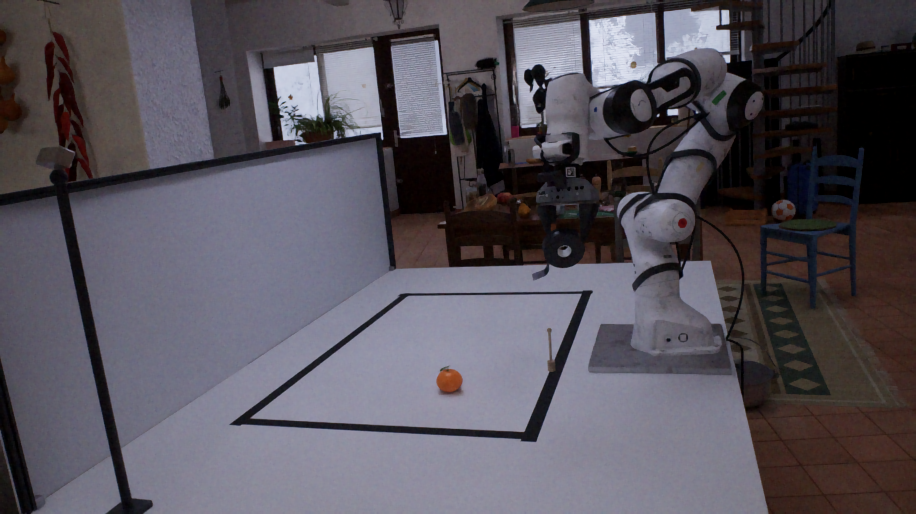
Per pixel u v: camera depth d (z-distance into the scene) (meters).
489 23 8.543
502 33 8.801
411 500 1.224
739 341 3.834
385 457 1.387
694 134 1.717
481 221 3.544
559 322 2.115
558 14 8.600
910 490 2.332
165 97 1.987
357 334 2.188
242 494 1.296
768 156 7.147
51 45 1.878
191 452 1.486
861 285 4.613
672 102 1.443
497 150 8.516
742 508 1.104
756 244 6.047
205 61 4.851
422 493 1.243
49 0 1.900
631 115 1.371
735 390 1.530
